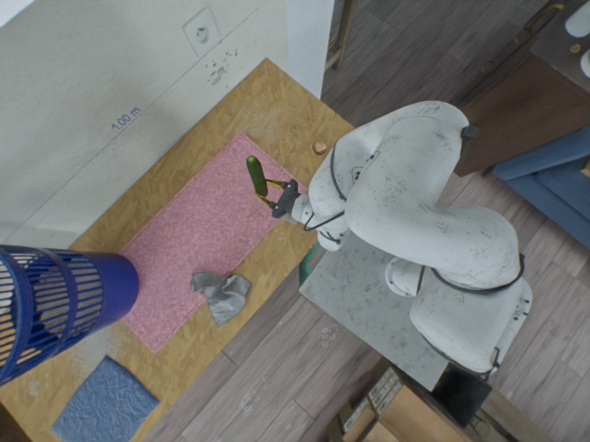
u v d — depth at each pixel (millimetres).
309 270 1265
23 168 436
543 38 809
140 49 452
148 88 521
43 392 599
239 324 624
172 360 611
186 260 647
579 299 1427
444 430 1085
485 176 1525
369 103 1645
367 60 1701
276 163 691
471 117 1165
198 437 1316
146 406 591
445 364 572
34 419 588
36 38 333
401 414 1097
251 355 1385
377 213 182
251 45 672
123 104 502
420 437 1081
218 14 527
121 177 638
